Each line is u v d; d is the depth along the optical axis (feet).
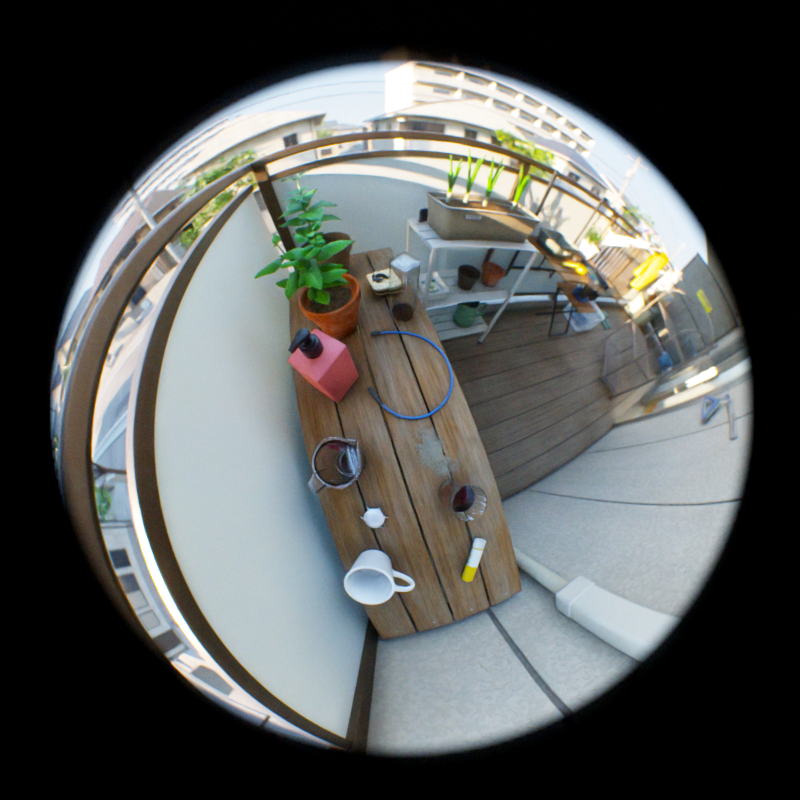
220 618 0.228
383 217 1.850
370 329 1.531
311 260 0.908
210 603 0.239
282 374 1.492
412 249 2.480
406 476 1.262
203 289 0.589
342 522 1.172
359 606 1.169
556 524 1.827
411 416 1.363
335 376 1.109
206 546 0.368
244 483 0.716
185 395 0.488
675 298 2.897
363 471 1.263
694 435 0.829
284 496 1.008
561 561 1.186
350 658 0.603
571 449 3.735
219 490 0.549
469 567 1.041
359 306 1.592
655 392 3.916
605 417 3.965
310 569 0.898
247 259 1.027
